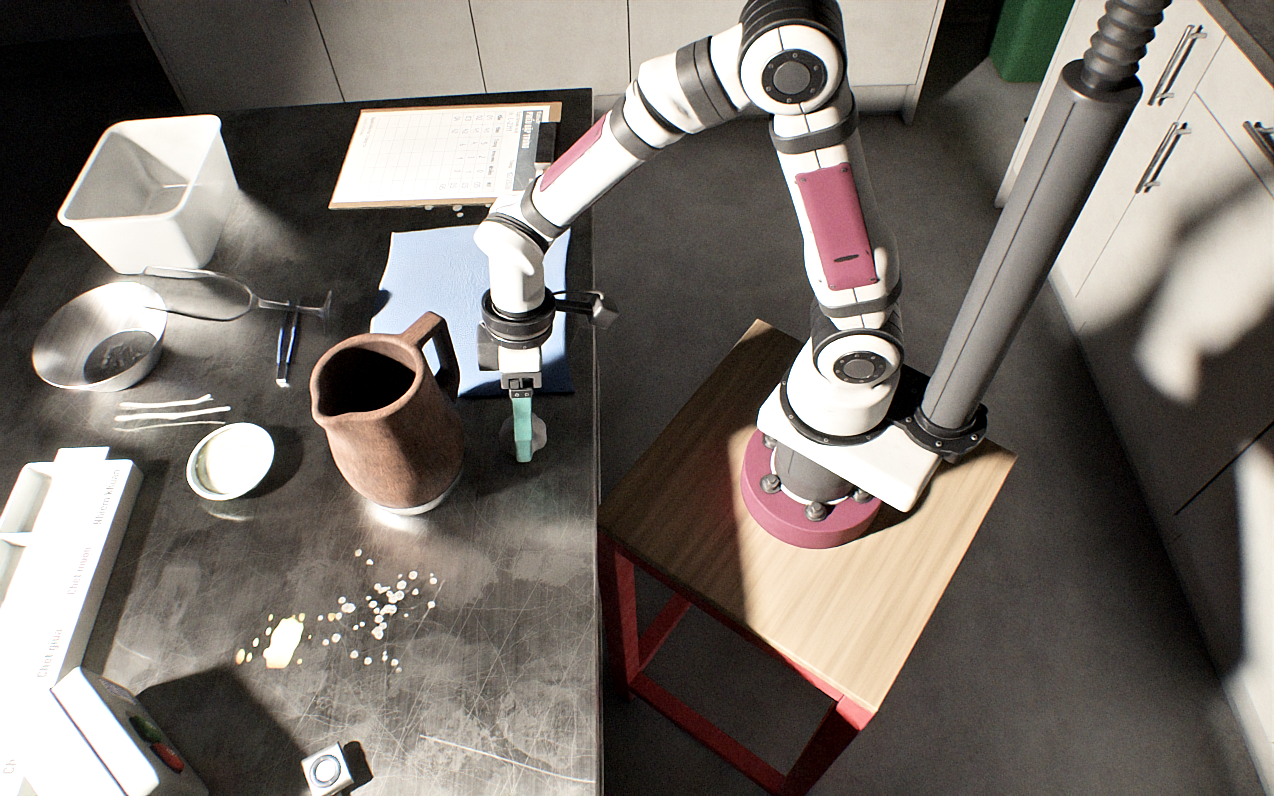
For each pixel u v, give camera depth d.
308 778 0.693
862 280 0.662
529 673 0.755
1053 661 1.593
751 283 2.220
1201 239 1.481
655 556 0.951
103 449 0.884
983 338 0.688
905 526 0.959
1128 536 1.741
